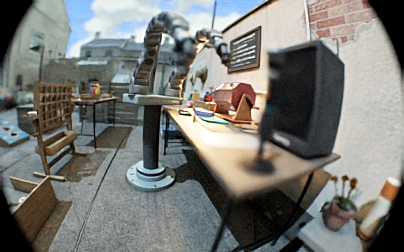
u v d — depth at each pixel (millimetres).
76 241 451
